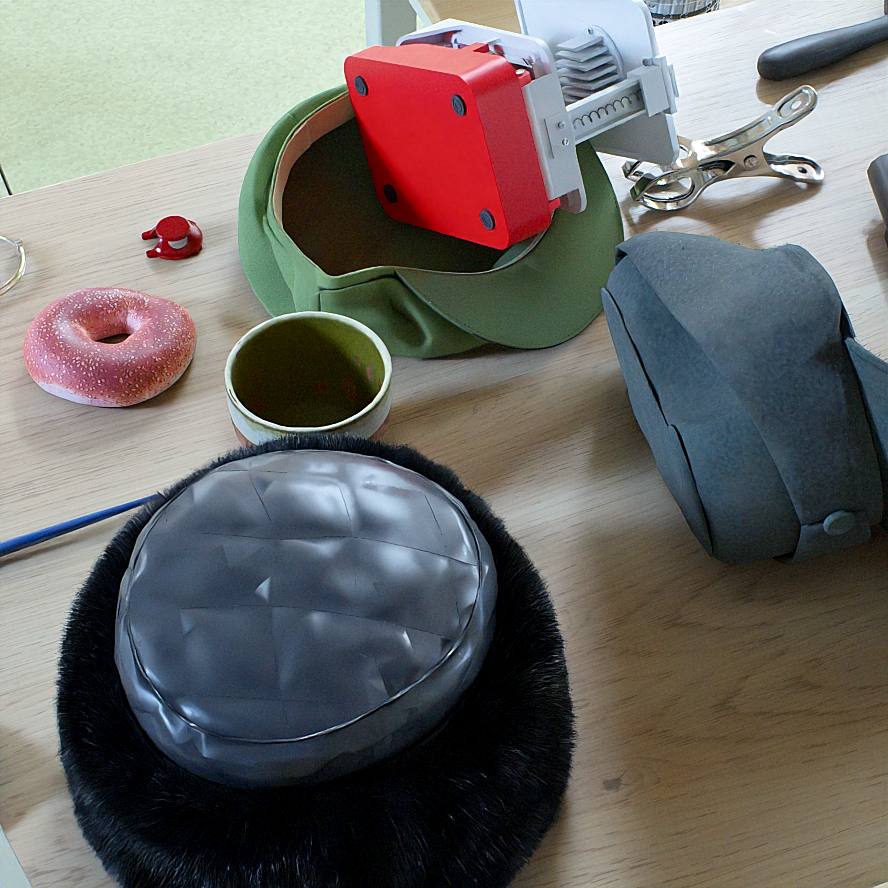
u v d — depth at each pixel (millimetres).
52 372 1249
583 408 1257
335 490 1028
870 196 1372
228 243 1349
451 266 1333
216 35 2666
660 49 1469
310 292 1253
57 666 1033
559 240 1304
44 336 1260
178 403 1262
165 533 1020
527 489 1218
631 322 1160
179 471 1229
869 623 1156
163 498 1074
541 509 1209
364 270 1228
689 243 1153
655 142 1316
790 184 1380
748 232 1352
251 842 958
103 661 1014
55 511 1210
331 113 1329
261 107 2578
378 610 979
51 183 2494
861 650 1144
